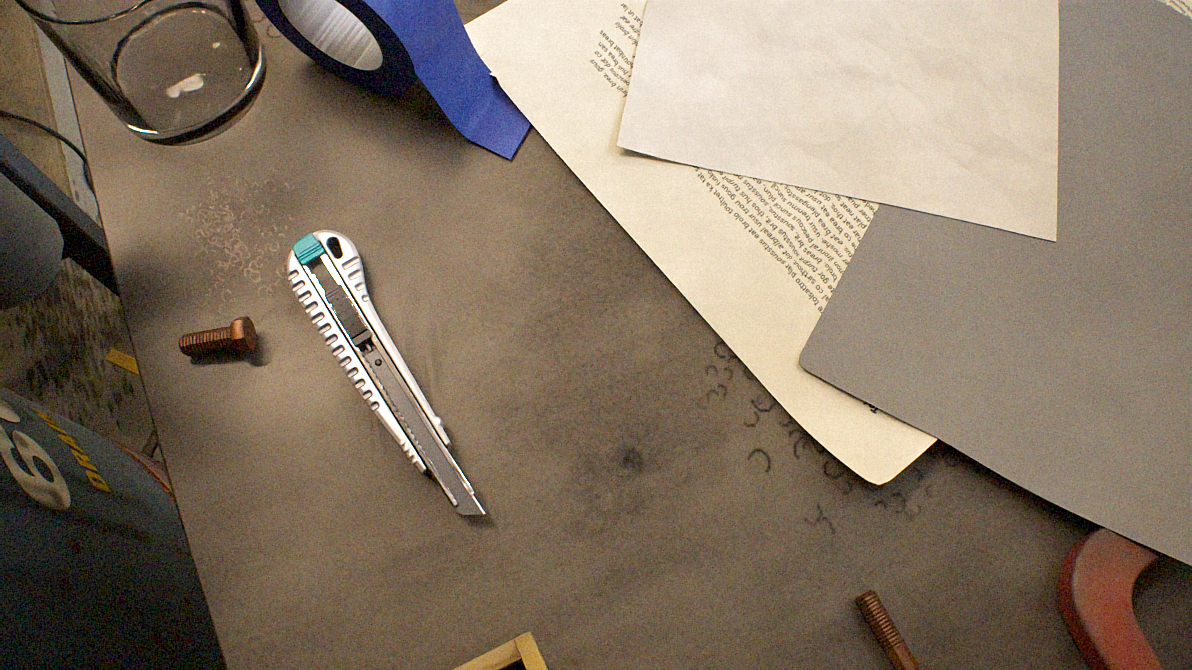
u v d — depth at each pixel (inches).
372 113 18.07
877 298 17.31
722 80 18.56
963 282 17.49
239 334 15.97
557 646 15.34
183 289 16.82
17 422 24.95
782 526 16.11
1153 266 17.90
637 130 17.98
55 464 25.33
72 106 55.24
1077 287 17.67
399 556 15.64
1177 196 18.40
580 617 15.50
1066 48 19.34
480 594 15.52
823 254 17.54
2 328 50.85
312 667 15.02
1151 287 17.77
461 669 13.86
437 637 15.28
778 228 17.65
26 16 45.91
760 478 16.34
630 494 16.15
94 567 24.46
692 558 15.88
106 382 50.28
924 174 18.13
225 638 15.07
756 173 17.95
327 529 15.70
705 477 16.30
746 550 15.96
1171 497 15.85
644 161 17.94
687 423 16.57
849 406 16.63
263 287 16.91
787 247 17.54
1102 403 16.84
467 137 17.90
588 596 15.61
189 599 30.57
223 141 17.75
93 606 23.71
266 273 17.00
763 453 16.39
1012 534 16.26
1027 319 17.35
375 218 17.42
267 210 17.37
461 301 17.02
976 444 16.29
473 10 18.89
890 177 18.07
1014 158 18.38
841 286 17.34
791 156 18.11
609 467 16.27
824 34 19.03
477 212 17.56
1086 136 18.69
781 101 18.49
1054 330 17.33
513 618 15.44
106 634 24.08
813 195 17.90
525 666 13.54
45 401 49.76
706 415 16.63
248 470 15.92
